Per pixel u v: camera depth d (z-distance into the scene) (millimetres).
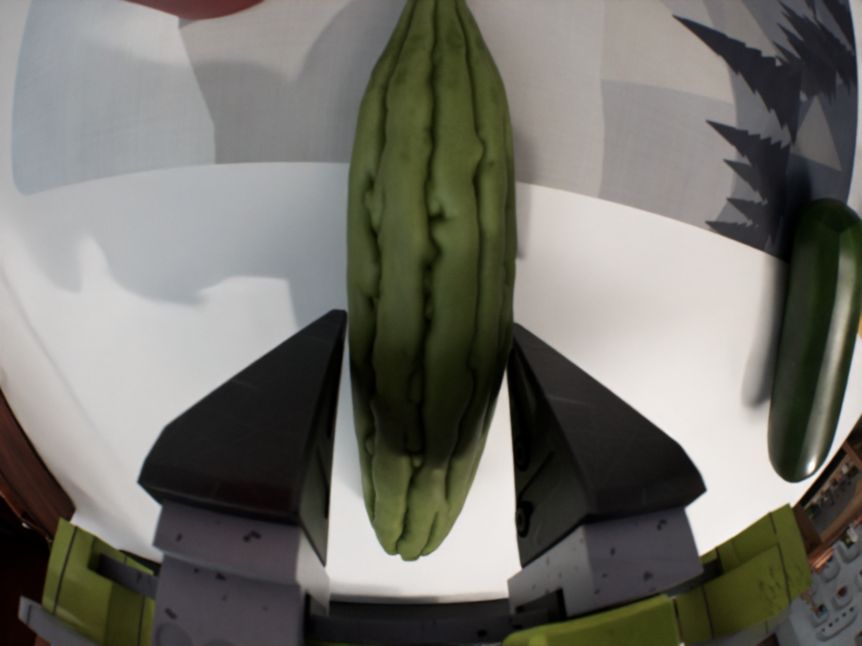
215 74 69
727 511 226
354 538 173
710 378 137
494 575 211
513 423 87
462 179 59
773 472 209
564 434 63
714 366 133
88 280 93
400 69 55
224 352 112
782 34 58
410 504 99
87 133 68
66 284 92
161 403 122
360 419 88
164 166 79
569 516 54
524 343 92
